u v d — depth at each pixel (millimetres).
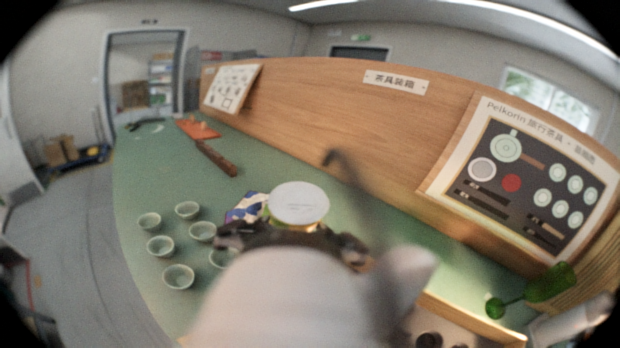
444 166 355
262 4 1690
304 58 542
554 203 206
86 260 641
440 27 1489
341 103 537
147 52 3410
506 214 276
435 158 424
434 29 1563
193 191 474
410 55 2031
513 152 264
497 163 287
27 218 546
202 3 1308
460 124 326
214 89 917
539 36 537
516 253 317
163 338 444
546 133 210
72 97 1091
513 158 265
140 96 4174
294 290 56
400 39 1965
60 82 811
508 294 253
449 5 872
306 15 2167
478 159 311
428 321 192
